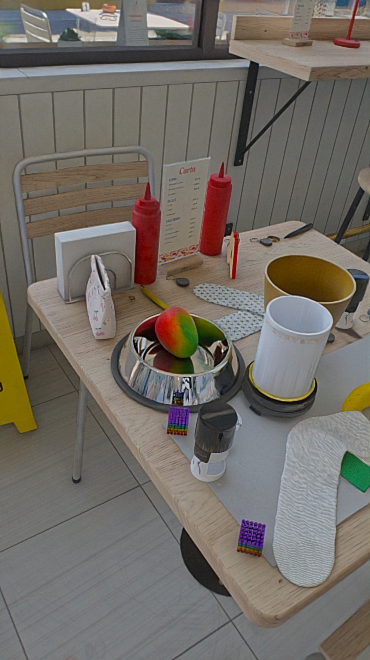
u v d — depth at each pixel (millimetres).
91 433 1701
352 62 1576
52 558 1362
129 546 1408
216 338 901
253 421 802
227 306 1039
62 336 921
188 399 803
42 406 1772
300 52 1624
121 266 1021
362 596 1359
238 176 2066
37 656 1178
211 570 1370
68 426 1715
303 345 723
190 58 1779
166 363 884
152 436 764
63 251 937
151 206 977
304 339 716
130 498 1525
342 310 830
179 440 759
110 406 803
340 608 1329
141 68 1620
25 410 1647
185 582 1346
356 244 2821
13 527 1420
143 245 1012
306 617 1303
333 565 630
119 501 1514
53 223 1519
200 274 1126
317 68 1474
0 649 1182
